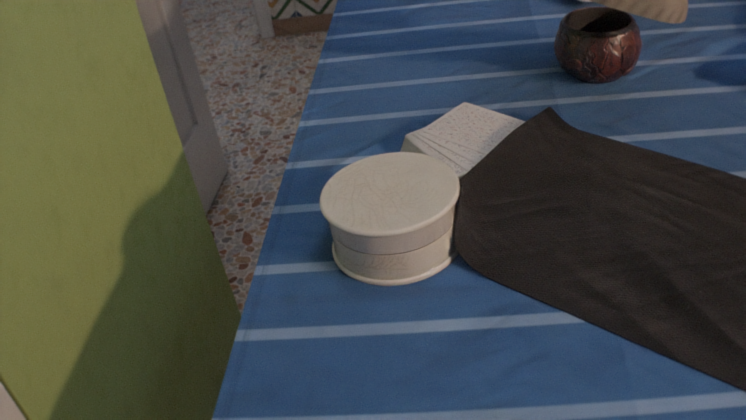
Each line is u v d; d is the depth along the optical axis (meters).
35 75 0.612
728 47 0.773
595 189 0.596
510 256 0.544
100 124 0.725
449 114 0.692
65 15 0.665
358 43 0.901
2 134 0.562
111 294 0.724
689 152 0.623
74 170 0.670
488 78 0.780
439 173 0.555
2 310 0.546
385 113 0.747
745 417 0.403
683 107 0.684
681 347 0.451
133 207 0.787
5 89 0.568
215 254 1.024
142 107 0.824
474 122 0.674
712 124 0.654
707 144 0.629
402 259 0.525
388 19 0.952
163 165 0.872
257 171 2.332
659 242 0.533
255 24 3.397
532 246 0.550
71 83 0.672
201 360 0.943
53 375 0.608
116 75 0.764
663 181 0.592
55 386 0.610
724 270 0.500
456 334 0.490
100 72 0.730
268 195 2.213
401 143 0.696
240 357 0.498
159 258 0.843
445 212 0.518
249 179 2.300
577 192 0.596
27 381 0.570
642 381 0.436
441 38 0.881
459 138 0.655
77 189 0.674
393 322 0.507
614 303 0.490
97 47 0.725
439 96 0.762
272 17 3.193
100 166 0.720
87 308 0.675
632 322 0.474
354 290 0.538
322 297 0.537
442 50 0.853
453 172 0.554
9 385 0.546
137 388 0.761
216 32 3.388
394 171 0.566
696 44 0.787
